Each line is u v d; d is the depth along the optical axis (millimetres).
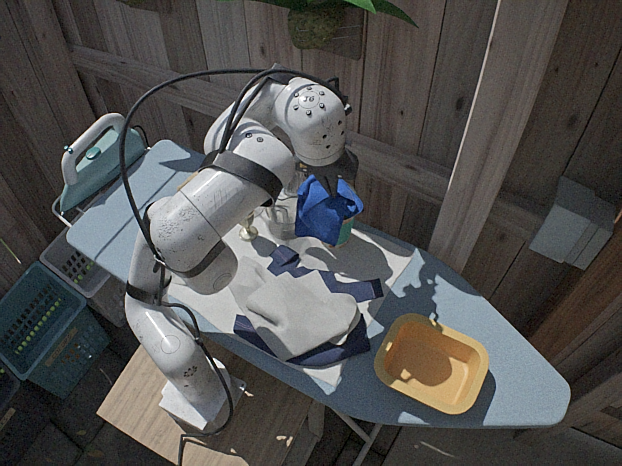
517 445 1452
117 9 1094
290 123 561
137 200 1029
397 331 761
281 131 1073
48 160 1520
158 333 699
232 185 525
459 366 773
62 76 1323
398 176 977
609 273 714
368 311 850
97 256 936
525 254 983
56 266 1698
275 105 576
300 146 593
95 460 1444
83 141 989
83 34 1262
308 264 916
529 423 705
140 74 1198
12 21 1134
